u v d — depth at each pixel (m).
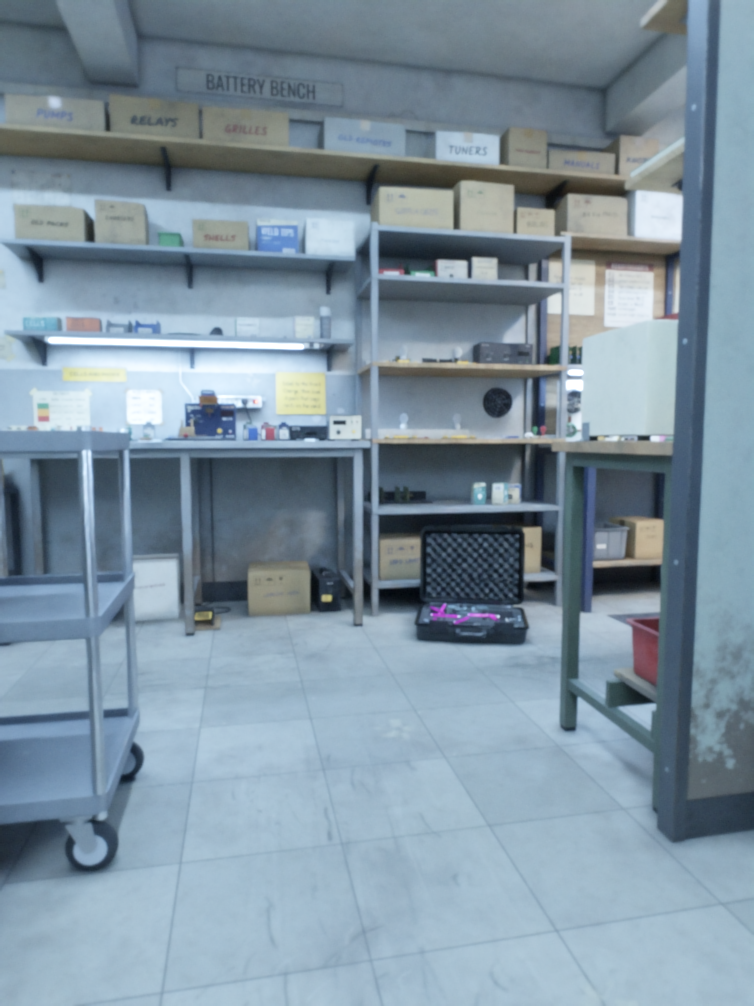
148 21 3.116
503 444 3.801
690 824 1.432
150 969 1.082
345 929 1.173
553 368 3.328
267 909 1.223
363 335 3.569
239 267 3.421
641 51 3.361
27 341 3.238
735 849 1.399
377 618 3.229
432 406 3.681
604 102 3.733
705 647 1.397
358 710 2.129
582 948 1.127
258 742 1.903
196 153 3.158
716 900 1.244
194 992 1.037
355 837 1.446
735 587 1.398
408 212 3.181
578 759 1.799
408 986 1.049
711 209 1.303
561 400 3.356
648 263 3.853
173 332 3.391
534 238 3.247
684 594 1.371
